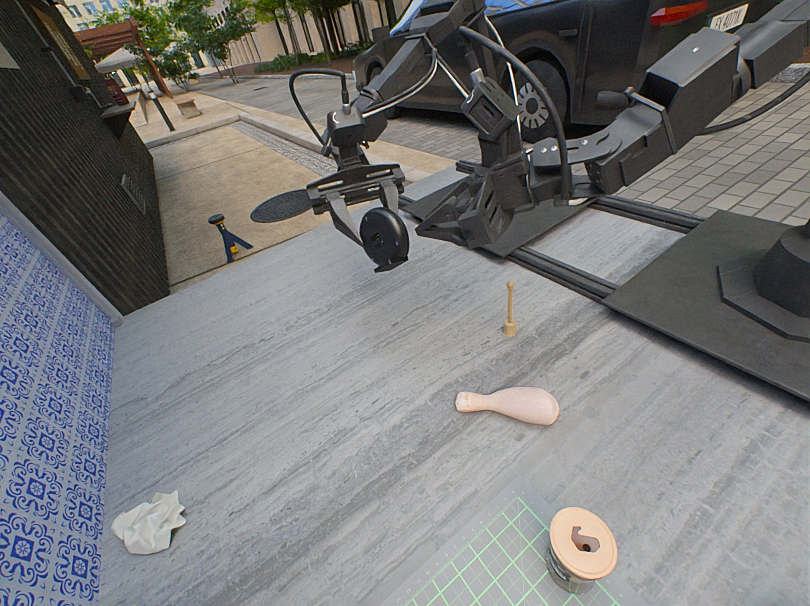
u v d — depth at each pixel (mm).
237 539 422
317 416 536
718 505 358
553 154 327
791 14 263
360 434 498
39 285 646
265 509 443
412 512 408
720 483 372
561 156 303
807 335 434
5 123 1402
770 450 386
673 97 275
